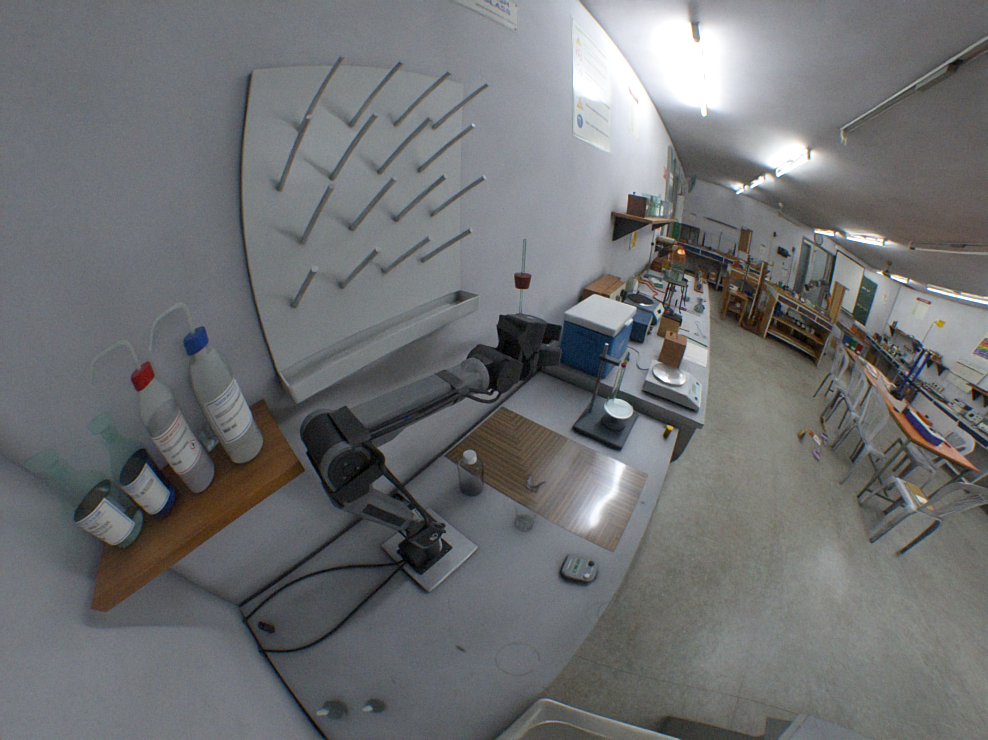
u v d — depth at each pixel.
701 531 1.198
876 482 0.827
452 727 0.195
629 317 1.071
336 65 0.158
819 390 2.231
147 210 0.108
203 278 0.228
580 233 1.113
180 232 0.169
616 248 1.603
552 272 1.024
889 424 1.325
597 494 0.711
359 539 0.568
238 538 0.330
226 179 0.197
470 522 0.644
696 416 0.886
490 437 0.884
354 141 0.267
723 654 0.509
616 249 1.609
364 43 0.217
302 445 0.451
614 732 0.156
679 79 0.933
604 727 0.171
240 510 0.213
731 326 3.632
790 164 1.210
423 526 0.444
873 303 2.388
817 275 3.872
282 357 0.370
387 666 0.307
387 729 0.165
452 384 0.404
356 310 0.460
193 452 0.192
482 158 0.562
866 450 0.841
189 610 0.136
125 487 0.090
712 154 2.437
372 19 0.186
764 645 0.434
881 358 2.148
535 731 0.238
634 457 0.815
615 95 0.966
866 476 0.944
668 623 0.788
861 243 1.623
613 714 0.422
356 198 0.378
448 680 0.302
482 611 0.454
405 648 0.356
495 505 0.688
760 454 1.593
